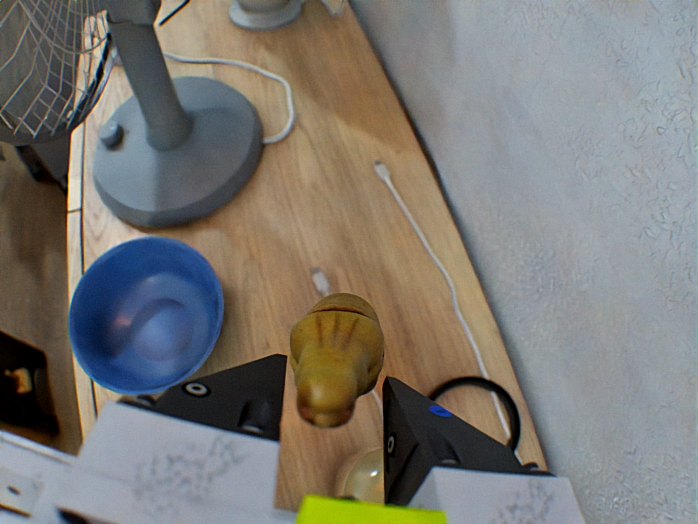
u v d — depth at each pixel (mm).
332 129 535
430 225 489
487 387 414
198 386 120
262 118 537
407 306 450
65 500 70
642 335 258
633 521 281
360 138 532
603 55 231
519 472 114
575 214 304
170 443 92
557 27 262
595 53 237
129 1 307
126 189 457
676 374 230
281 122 536
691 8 163
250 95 552
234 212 482
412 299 453
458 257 475
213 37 598
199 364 353
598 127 256
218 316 375
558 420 381
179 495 82
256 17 599
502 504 100
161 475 84
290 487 375
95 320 393
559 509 101
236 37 599
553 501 103
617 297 277
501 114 365
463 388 419
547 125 308
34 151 1209
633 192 241
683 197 203
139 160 466
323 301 183
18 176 1472
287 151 518
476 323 447
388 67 594
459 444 125
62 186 1387
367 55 594
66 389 1184
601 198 272
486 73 367
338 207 491
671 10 173
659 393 247
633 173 237
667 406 240
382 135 536
